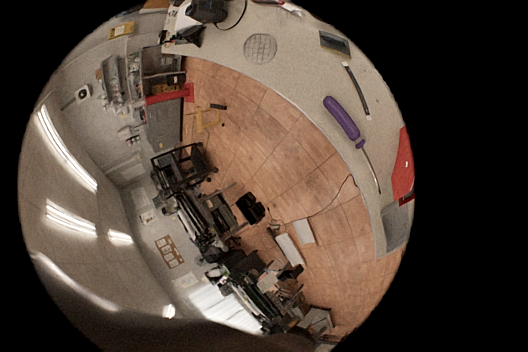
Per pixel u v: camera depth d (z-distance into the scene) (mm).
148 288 2176
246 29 119
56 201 647
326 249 895
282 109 838
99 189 2332
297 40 72
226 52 221
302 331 642
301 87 152
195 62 1307
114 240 2100
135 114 1983
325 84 105
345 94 82
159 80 1872
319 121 162
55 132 547
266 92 862
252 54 176
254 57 179
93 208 1753
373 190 95
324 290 913
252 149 1389
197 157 2398
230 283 1489
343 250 684
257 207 1712
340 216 704
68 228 776
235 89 1118
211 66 1148
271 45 125
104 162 2638
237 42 172
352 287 448
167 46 382
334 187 711
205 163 2239
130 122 2336
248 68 216
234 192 2171
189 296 2923
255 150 1356
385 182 63
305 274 1266
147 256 3293
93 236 1371
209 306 2855
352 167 134
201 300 2921
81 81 587
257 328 2449
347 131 108
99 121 1679
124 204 3838
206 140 2209
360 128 89
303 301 1304
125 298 1145
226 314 2760
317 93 132
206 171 2194
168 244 3643
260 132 1175
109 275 1205
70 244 687
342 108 96
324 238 908
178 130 2855
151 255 3346
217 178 2502
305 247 1184
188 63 1439
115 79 1141
